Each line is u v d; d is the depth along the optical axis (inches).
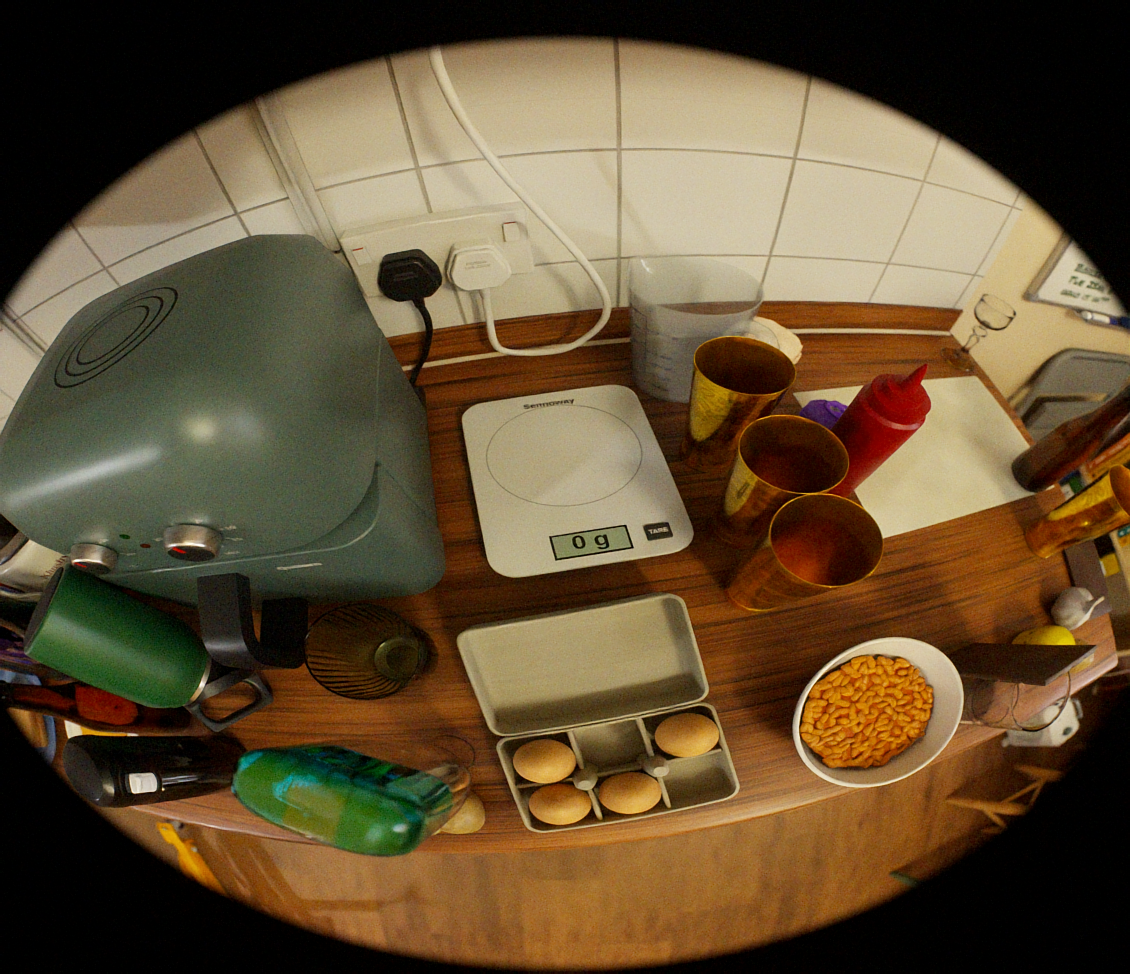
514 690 14.84
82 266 10.91
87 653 9.23
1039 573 15.68
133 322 8.22
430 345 19.54
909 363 21.31
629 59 7.82
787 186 13.46
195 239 12.13
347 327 11.02
